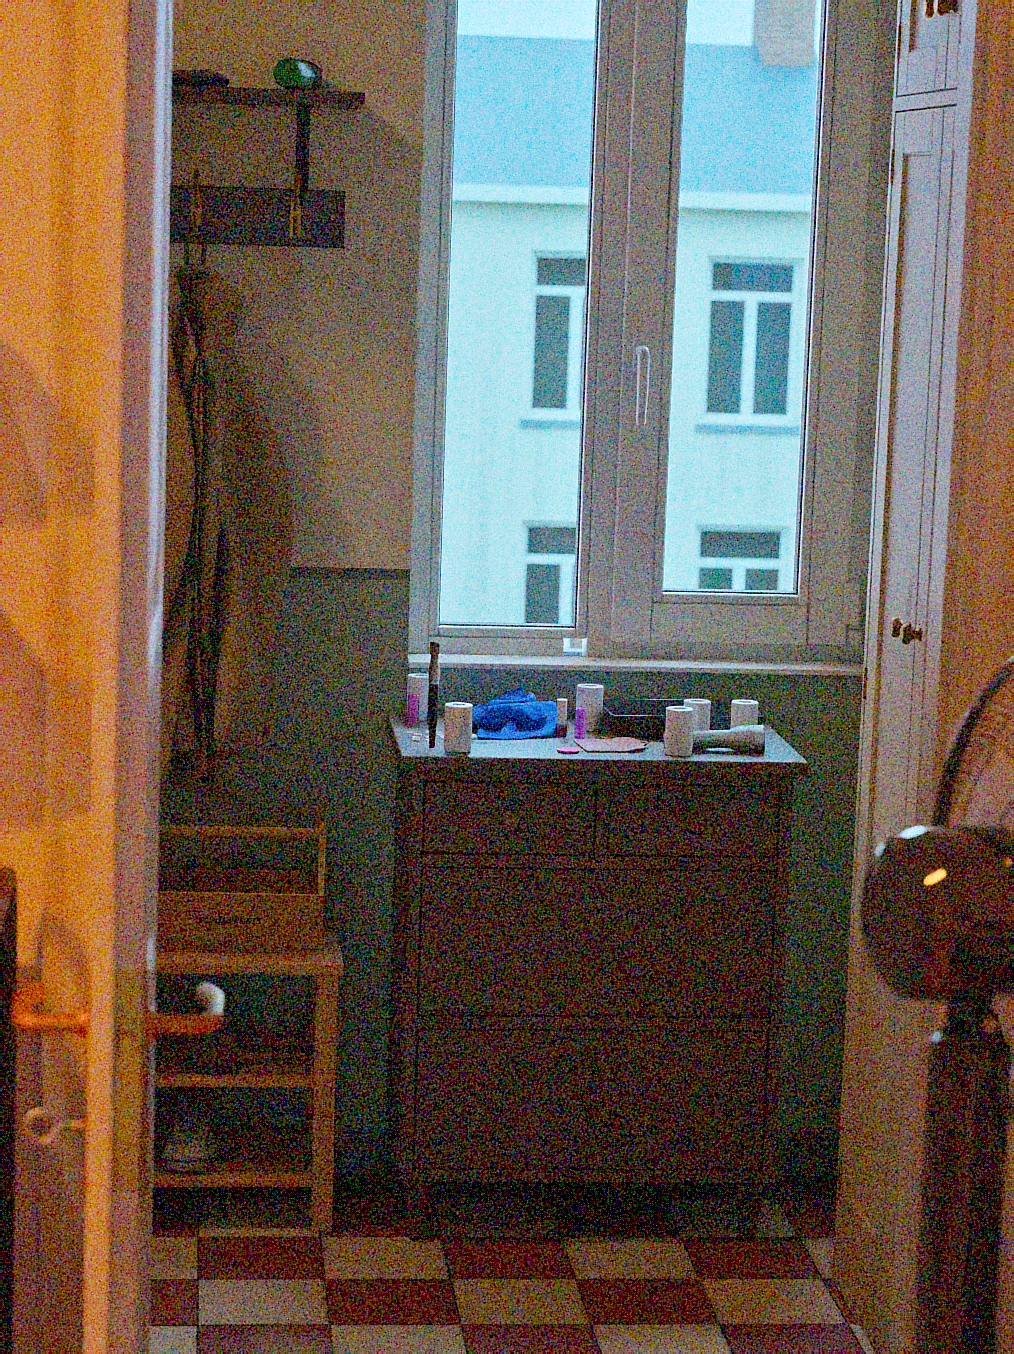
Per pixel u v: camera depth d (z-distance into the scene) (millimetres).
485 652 5400
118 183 2285
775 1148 5086
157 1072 5083
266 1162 5178
